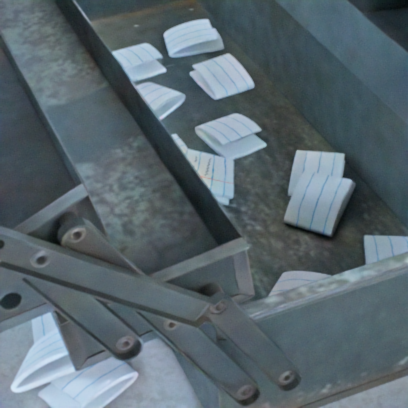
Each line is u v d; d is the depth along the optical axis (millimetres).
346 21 689
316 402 595
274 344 527
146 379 629
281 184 771
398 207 729
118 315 477
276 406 584
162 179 606
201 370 515
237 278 509
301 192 733
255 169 788
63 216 442
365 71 675
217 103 866
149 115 601
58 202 436
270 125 836
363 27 669
